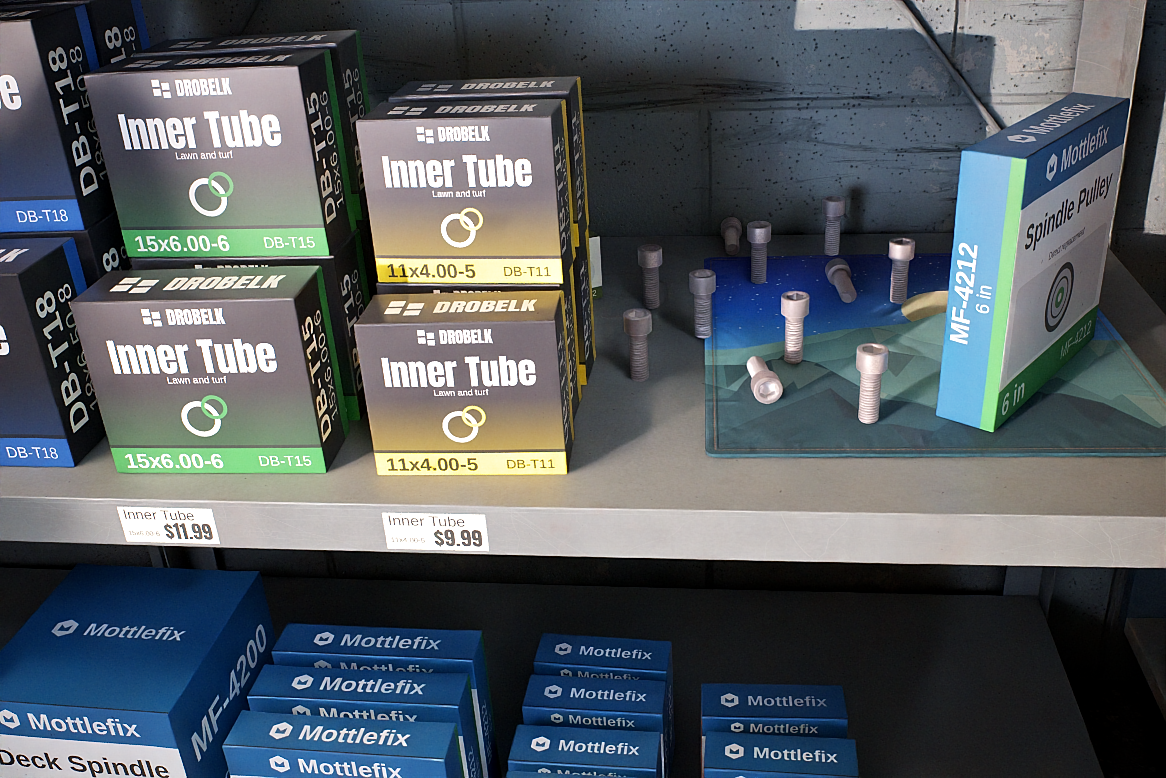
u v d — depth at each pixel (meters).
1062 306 0.673
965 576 1.120
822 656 1.043
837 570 1.134
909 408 0.670
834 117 0.928
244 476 0.650
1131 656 1.141
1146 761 1.057
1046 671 1.006
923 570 1.122
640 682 0.867
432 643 0.846
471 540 0.618
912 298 0.818
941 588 1.130
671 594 1.140
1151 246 0.945
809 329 0.779
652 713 0.836
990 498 0.585
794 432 0.653
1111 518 0.564
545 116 0.590
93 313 0.612
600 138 0.960
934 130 0.923
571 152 0.659
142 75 0.618
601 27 0.917
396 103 0.641
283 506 0.623
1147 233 0.940
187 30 0.959
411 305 0.618
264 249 0.656
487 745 0.872
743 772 0.781
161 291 0.618
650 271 0.820
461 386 0.609
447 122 0.600
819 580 1.143
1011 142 0.595
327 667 0.848
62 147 0.653
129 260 0.725
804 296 0.714
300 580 1.197
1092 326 0.731
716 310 0.818
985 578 1.118
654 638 1.081
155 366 0.623
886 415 0.664
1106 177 0.673
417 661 0.834
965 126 0.918
